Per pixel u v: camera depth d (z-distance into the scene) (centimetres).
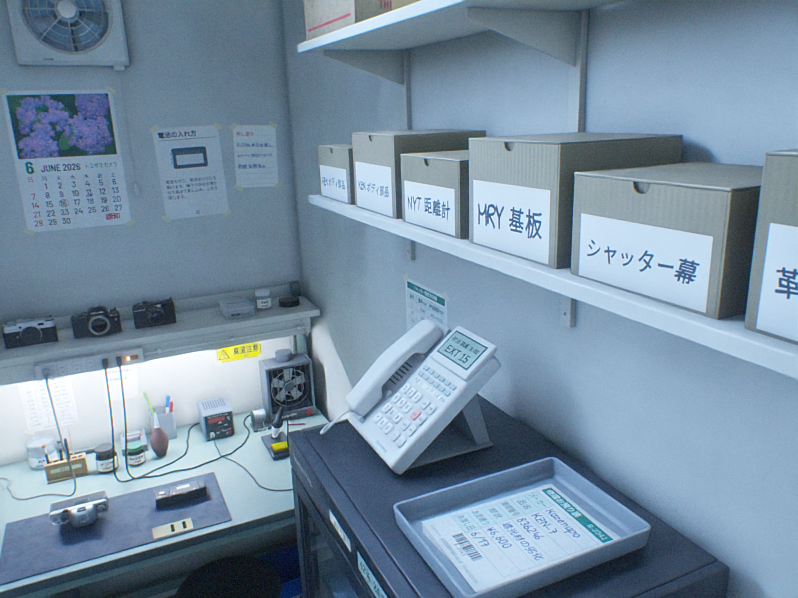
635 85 85.1
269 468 203.5
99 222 210.6
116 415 222.2
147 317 206.6
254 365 239.2
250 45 217.5
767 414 74.7
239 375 237.6
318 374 244.1
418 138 109.4
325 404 241.6
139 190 211.3
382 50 138.7
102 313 199.1
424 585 77.0
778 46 67.1
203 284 229.8
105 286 216.2
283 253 239.6
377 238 172.3
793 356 47.1
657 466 91.7
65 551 167.0
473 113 121.2
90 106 201.7
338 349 217.3
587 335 101.2
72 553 166.1
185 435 226.4
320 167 143.3
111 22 196.7
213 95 216.3
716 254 54.1
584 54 91.9
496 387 128.3
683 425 86.3
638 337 91.3
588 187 66.8
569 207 72.4
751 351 50.1
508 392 124.6
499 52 111.0
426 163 98.7
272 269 239.3
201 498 188.2
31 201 201.1
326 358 231.5
